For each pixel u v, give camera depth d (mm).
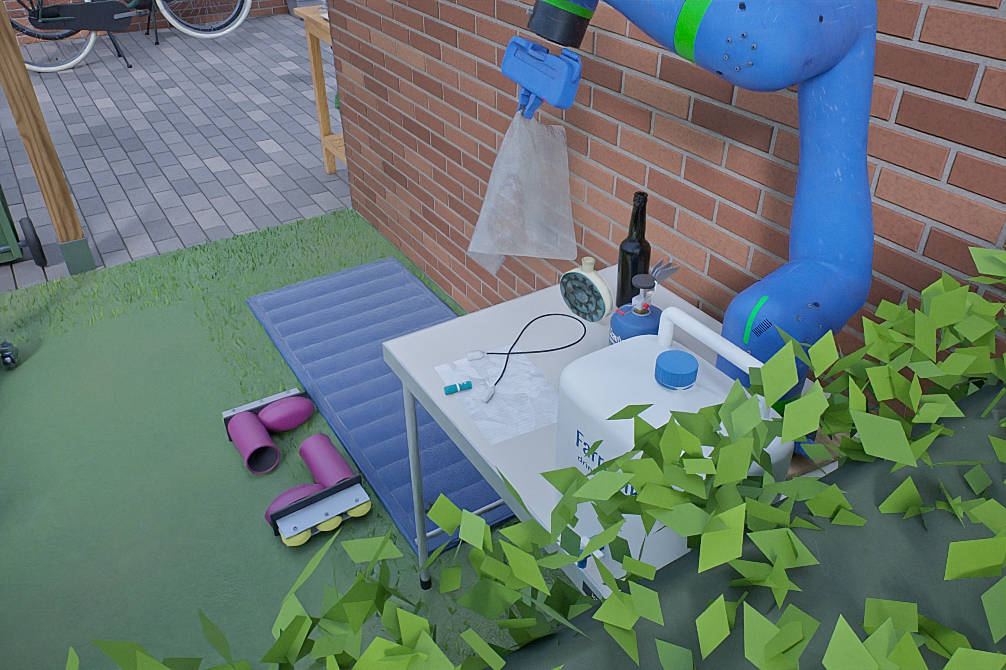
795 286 1165
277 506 2001
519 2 2036
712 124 1588
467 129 2472
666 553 933
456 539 1984
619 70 1781
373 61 2940
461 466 2191
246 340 2735
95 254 3286
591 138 1948
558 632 497
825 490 500
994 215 1171
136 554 1978
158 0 5597
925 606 464
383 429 2320
